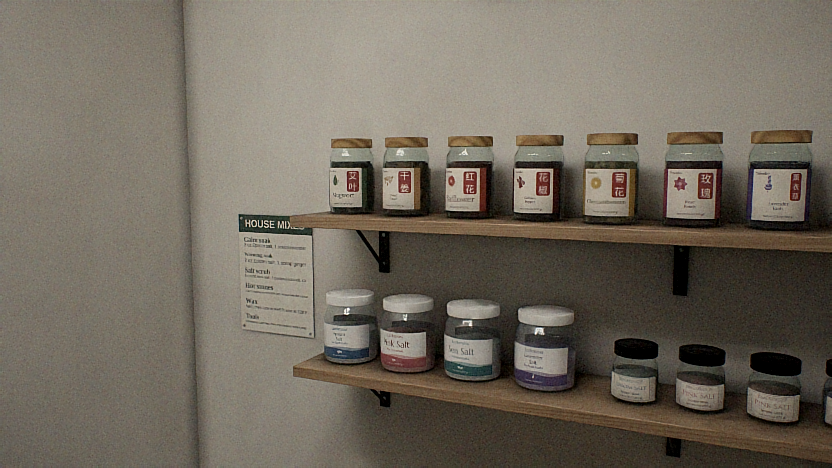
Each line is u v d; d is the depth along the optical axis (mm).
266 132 1591
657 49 1209
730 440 1027
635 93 1232
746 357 1195
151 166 1596
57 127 1375
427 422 1481
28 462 1352
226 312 1696
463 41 1363
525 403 1162
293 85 1546
